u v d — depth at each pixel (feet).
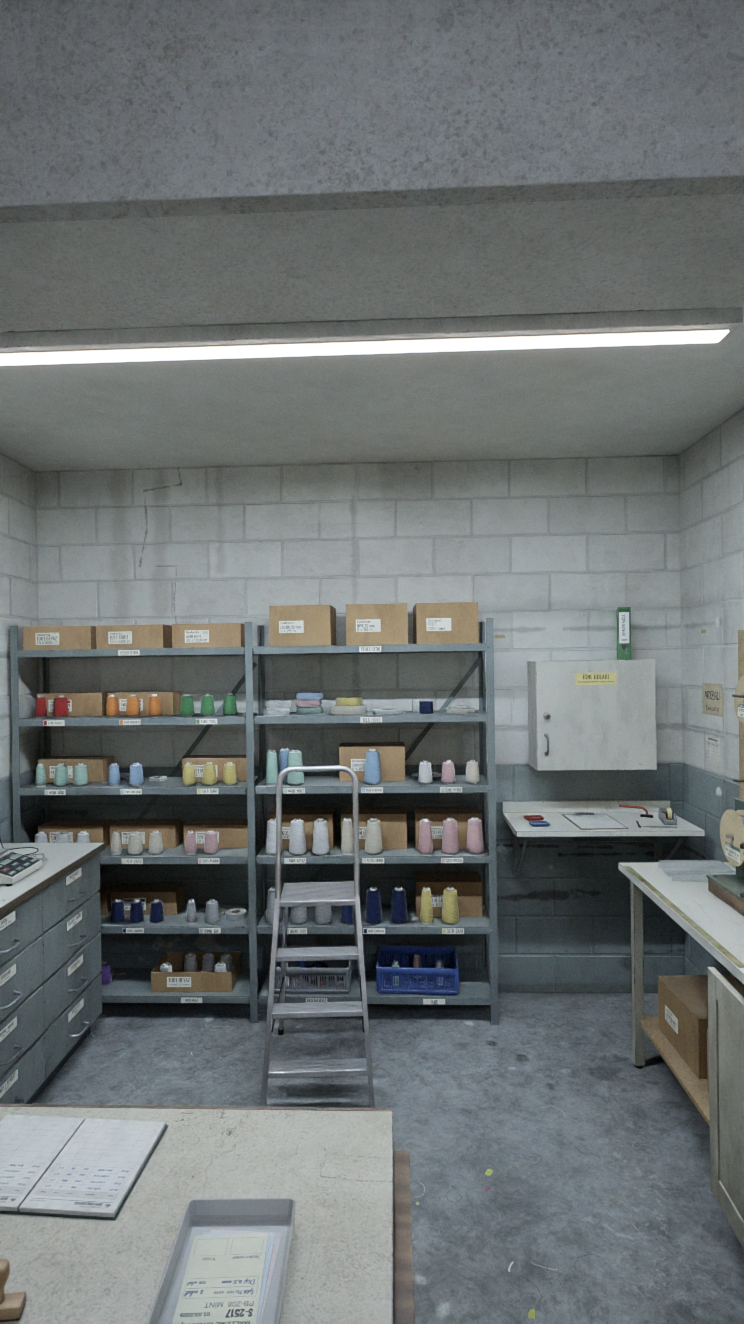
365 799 12.285
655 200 1.808
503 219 1.877
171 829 11.844
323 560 12.292
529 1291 6.417
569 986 12.156
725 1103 6.757
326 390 8.993
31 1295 3.044
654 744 11.348
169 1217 3.464
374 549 12.254
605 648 12.110
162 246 1.977
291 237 1.943
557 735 11.411
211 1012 11.651
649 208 1.840
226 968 11.905
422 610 11.238
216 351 7.185
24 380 8.547
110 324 2.423
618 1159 8.094
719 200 1.812
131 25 1.772
